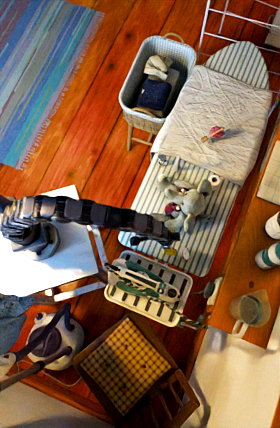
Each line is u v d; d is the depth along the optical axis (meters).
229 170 1.462
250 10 2.730
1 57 2.606
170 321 1.321
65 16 2.703
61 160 2.402
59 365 1.869
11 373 1.917
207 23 2.697
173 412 1.872
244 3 2.747
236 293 1.024
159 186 1.407
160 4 2.741
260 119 1.520
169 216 1.371
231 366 1.246
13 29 2.670
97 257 2.231
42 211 0.867
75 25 2.682
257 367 1.001
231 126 1.516
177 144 1.493
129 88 1.876
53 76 2.566
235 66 1.596
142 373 1.586
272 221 0.985
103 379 1.582
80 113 2.495
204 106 1.541
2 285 1.394
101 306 2.154
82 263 1.417
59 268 1.411
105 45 2.642
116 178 2.370
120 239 1.392
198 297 2.170
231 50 1.618
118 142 2.438
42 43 2.639
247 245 1.060
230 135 1.504
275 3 2.748
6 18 2.696
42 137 2.445
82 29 2.672
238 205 2.323
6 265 1.414
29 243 1.250
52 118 2.483
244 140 1.495
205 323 1.987
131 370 1.593
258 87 1.568
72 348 1.891
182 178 1.456
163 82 1.845
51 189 2.347
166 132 1.503
